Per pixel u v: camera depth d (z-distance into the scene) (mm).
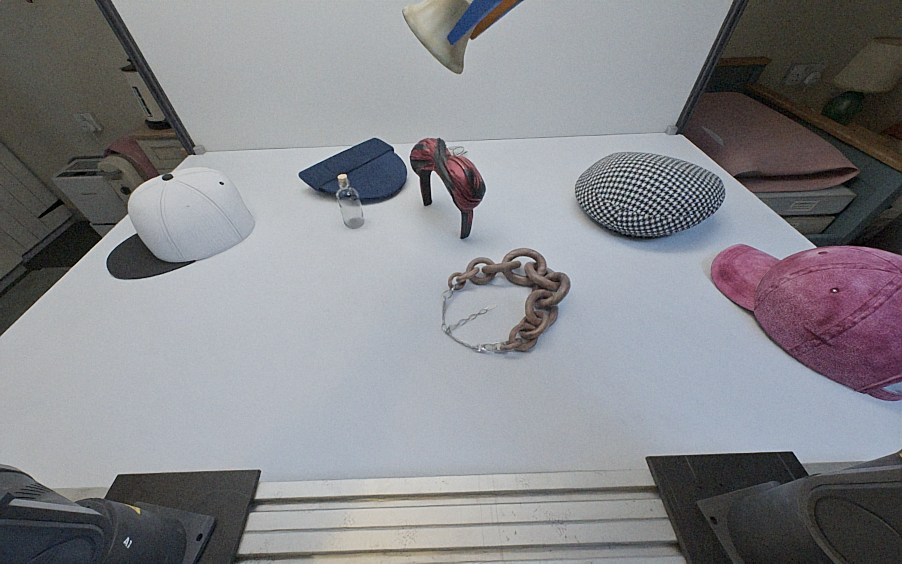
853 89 1510
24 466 373
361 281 551
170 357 463
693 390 407
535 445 371
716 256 532
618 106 839
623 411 393
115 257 603
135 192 567
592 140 871
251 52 739
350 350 461
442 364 442
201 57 744
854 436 366
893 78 1449
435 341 467
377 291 535
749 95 1657
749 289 484
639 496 307
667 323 475
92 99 1750
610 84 802
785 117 1353
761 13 1510
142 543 238
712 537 275
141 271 577
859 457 352
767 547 239
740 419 382
